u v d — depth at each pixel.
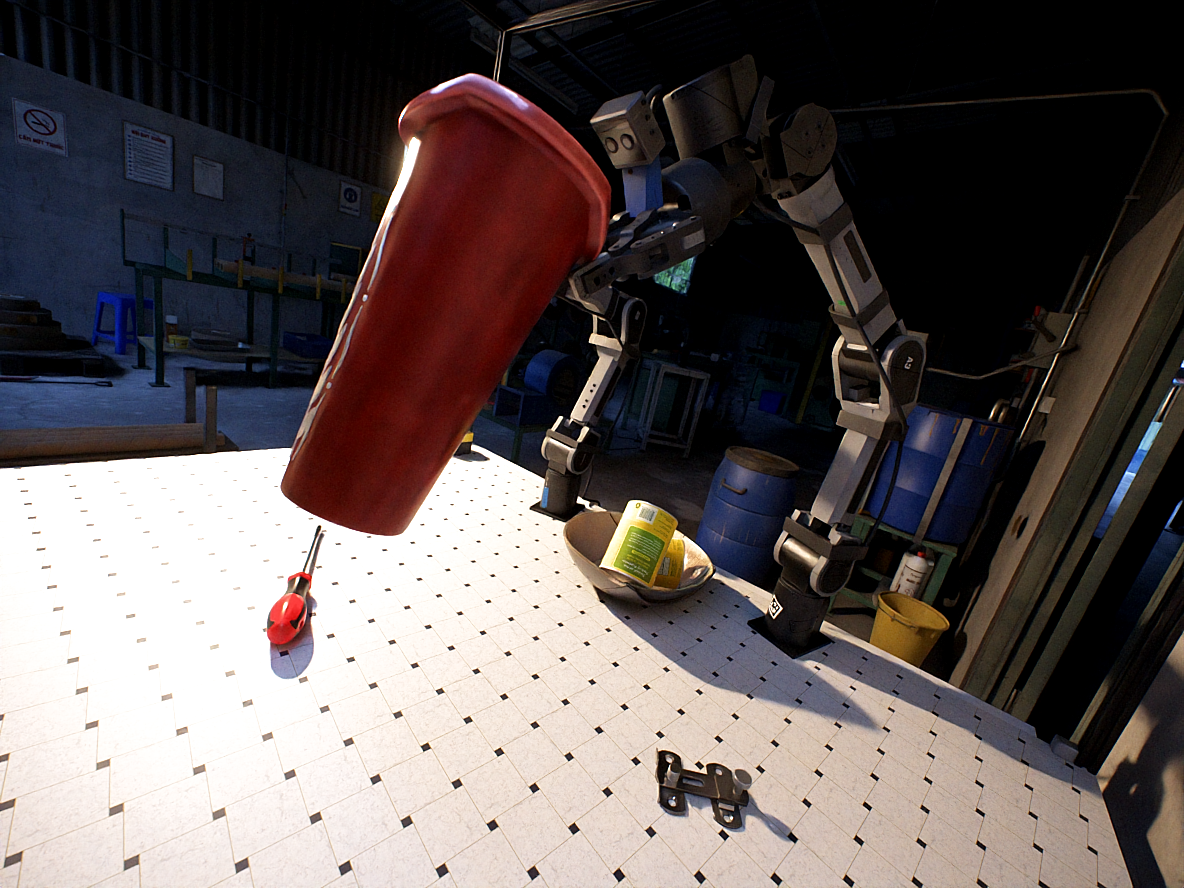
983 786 0.512
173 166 4.181
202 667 0.449
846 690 0.617
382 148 5.417
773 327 12.540
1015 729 0.614
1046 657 1.471
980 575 2.248
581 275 0.351
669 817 0.406
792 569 0.674
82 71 3.664
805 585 0.654
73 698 0.396
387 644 0.526
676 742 0.482
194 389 2.377
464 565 0.707
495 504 0.935
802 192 0.469
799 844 0.407
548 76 6.086
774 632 0.685
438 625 0.572
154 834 0.320
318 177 5.025
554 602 0.666
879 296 0.536
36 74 3.500
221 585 0.559
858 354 0.581
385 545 0.714
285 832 0.337
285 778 0.371
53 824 0.314
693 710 0.528
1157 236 1.569
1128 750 0.610
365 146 5.269
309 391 4.079
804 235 0.511
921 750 0.543
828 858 0.401
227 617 0.515
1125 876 0.444
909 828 0.444
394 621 0.563
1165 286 1.276
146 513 0.664
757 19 4.718
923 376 10.662
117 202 4.002
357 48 4.890
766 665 0.632
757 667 0.624
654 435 5.306
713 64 5.493
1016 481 2.339
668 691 0.548
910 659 1.914
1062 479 1.478
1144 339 1.306
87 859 0.300
